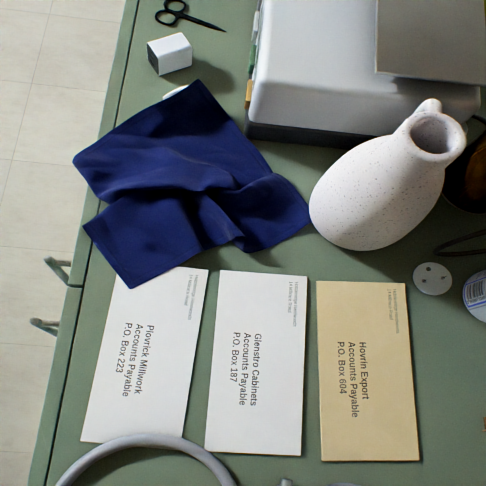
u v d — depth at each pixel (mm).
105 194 703
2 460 1415
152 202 710
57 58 1803
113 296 679
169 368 659
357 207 611
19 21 1832
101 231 700
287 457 643
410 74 624
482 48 646
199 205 717
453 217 765
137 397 645
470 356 705
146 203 710
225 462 634
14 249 1590
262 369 668
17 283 1561
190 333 674
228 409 649
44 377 1489
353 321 699
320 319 695
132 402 642
